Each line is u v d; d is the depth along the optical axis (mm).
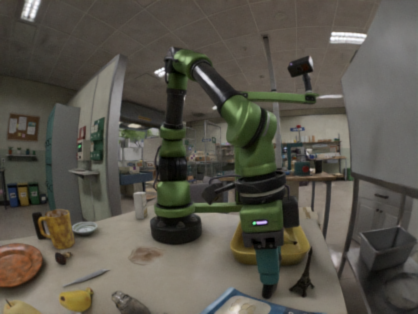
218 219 603
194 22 1806
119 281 215
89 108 1680
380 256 463
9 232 651
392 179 387
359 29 1355
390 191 831
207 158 3219
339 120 5251
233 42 2302
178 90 390
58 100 2640
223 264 311
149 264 294
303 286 189
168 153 444
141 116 5057
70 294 99
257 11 1578
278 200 181
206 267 300
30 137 1978
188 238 415
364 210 1153
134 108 4762
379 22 259
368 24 1162
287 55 2556
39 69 1654
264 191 175
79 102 1922
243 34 2088
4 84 1048
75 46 1624
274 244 170
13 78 1265
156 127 6138
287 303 172
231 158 7118
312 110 5733
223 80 245
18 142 1669
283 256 274
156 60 2681
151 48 2287
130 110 4612
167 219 434
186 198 459
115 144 1467
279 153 2024
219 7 1539
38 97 2082
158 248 371
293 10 1450
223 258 336
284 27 1824
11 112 1409
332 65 2601
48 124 1697
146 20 1618
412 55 167
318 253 296
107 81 1488
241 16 1698
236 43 2327
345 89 830
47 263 168
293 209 179
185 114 6758
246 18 1732
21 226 948
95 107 1584
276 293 202
